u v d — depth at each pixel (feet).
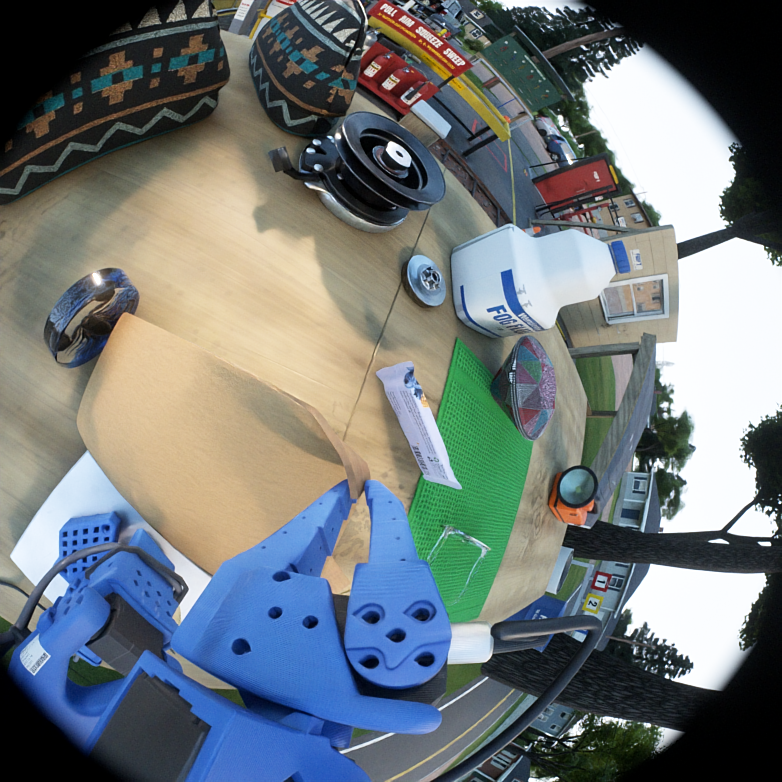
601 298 9.229
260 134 0.660
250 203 0.687
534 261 0.937
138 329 0.419
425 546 1.134
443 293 1.152
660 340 8.863
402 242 1.077
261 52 0.393
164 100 0.279
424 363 1.134
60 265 0.338
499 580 1.685
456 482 0.947
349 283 0.920
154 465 0.414
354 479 0.352
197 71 0.250
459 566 1.313
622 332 10.322
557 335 2.406
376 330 0.988
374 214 0.871
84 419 0.376
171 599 0.321
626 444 6.519
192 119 0.444
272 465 0.427
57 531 0.313
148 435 0.406
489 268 1.061
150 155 0.435
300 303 0.814
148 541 0.402
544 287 0.940
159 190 0.495
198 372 0.400
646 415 7.911
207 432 0.416
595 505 1.983
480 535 1.421
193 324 0.624
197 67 0.235
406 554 0.232
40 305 0.315
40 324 0.324
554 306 1.049
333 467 0.428
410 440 0.995
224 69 0.312
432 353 1.166
